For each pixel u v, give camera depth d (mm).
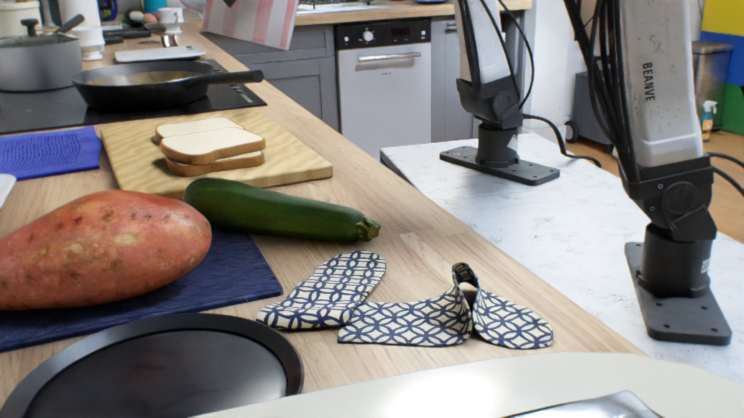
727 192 3340
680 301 665
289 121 1145
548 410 130
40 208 792
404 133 3208
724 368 579
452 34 3167
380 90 3093
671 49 596
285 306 544
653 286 680
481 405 134
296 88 2981
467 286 584
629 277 736
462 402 135
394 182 841
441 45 3157
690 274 664
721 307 672
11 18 1654
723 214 3083
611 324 649
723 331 613
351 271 612
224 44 2810
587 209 922
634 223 873
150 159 900
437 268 618
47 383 446
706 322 628
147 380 443
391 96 3122
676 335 615
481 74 1001
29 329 531
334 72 3012
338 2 3102
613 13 571
